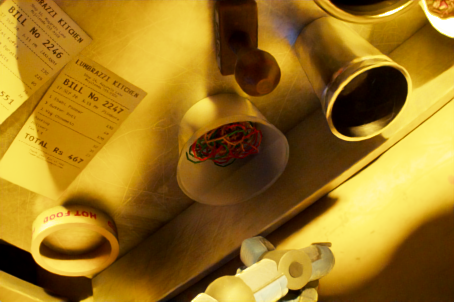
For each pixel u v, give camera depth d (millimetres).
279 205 415
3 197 411
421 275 316
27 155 385
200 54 368
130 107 383
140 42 346
